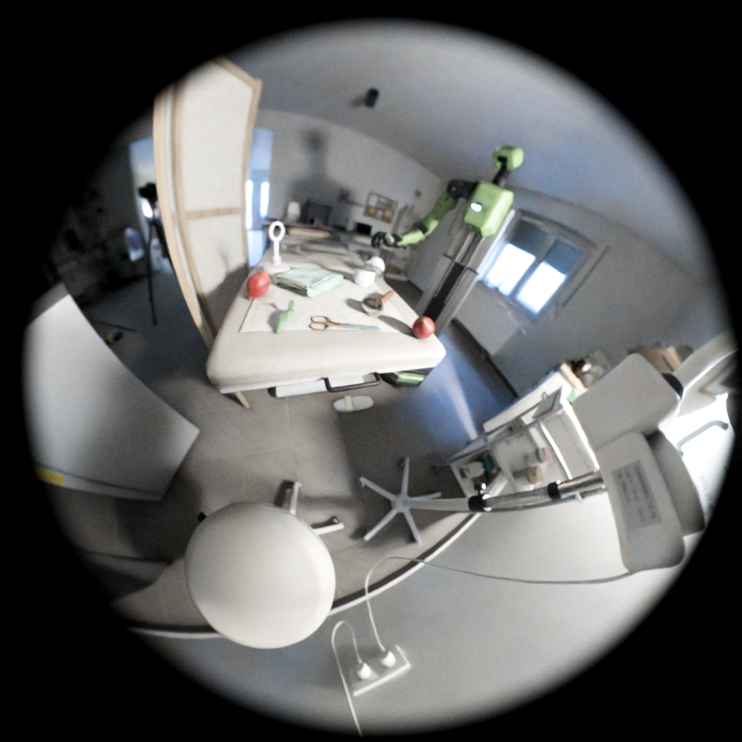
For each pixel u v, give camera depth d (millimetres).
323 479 726
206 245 427
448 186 468
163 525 238
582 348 1048
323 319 413
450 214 2127
